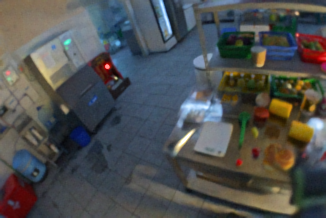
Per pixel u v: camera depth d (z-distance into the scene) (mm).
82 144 2241
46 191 1772
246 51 981
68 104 1938
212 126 889
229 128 841
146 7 3387
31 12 1696
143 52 4347
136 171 1724
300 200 191
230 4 708
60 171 2017
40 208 1554
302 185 198
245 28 2819
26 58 1659
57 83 1868
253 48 911
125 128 2340
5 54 1505
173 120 2176
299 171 223
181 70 3164
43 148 2227
